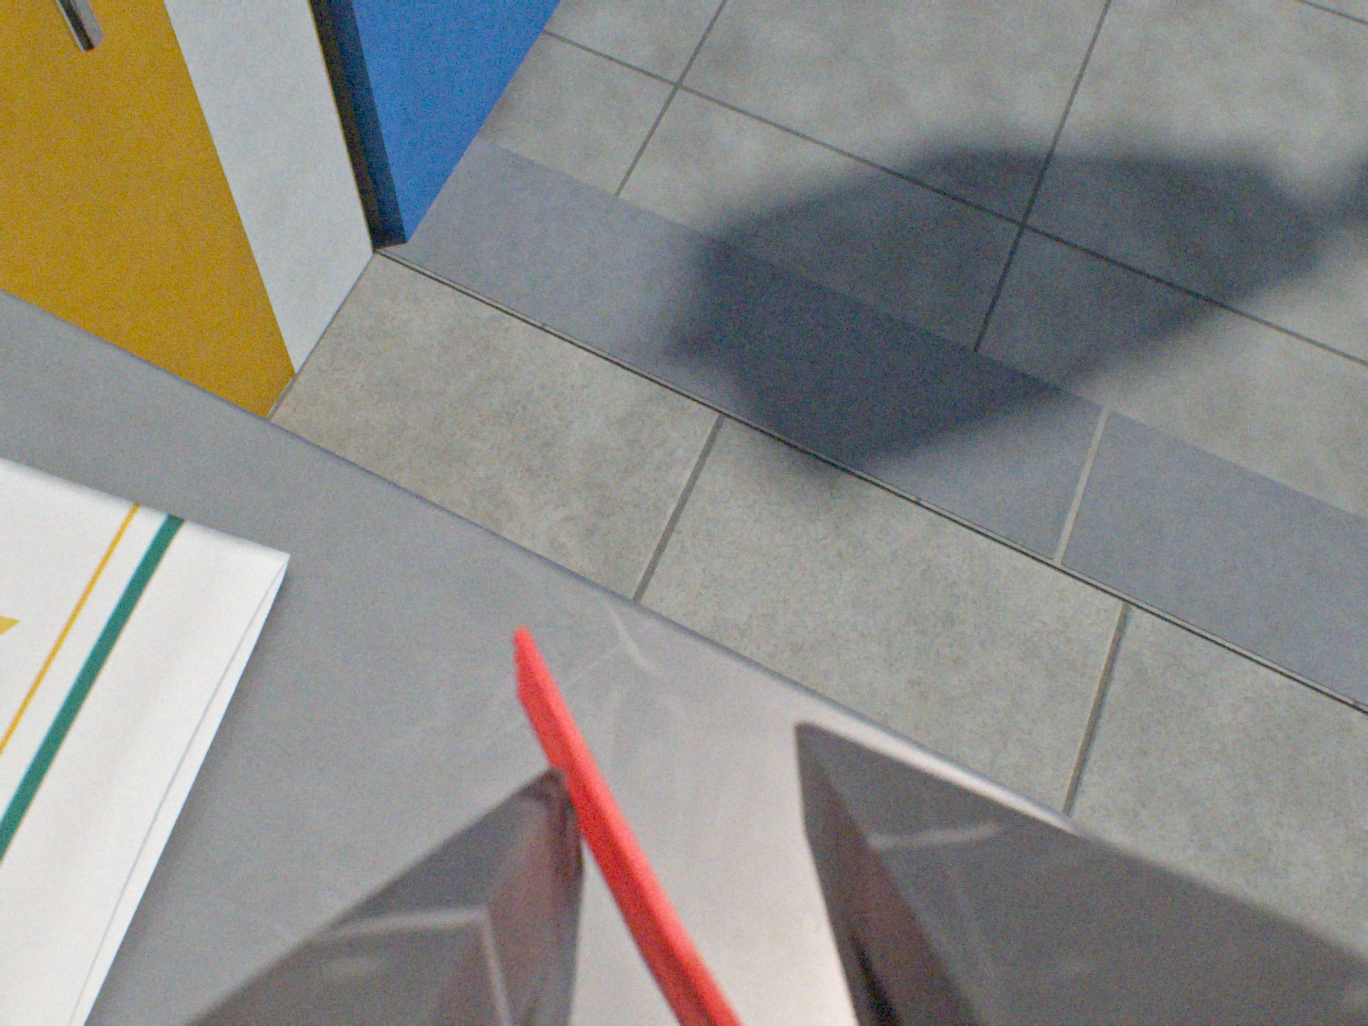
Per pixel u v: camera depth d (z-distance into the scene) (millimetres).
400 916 93
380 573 378
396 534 384
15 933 327
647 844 342
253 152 1166
